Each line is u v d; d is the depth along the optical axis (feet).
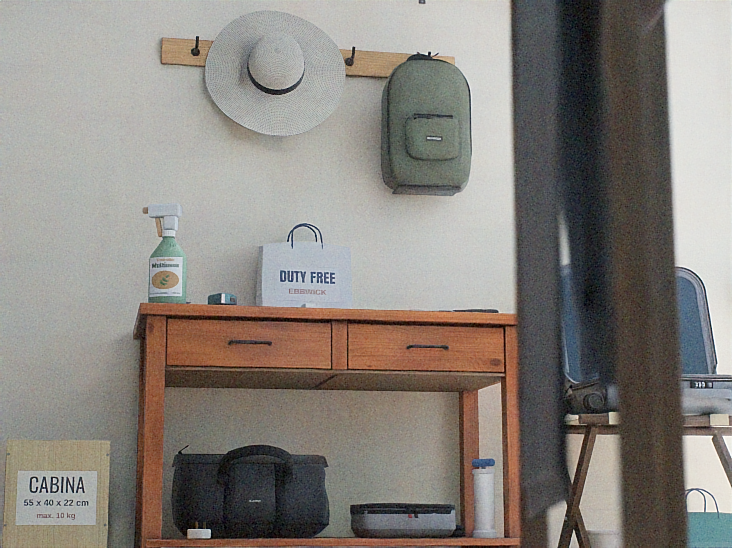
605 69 3.245
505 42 14.080
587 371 3.755
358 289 13.314
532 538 4.292
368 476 13.011
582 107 3.908
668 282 4.461
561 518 13.310
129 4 13.367
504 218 13.740
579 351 13.130
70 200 12.917
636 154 3.162
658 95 4.574
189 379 11.993
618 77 3.193
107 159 13.055
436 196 13.639
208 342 11.293
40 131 12.976
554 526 13.282
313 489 11.647
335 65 13.417
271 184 13.328
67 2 13.248
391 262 13.428
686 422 11.720
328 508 11.772
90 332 12.738
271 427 12.912
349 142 13.560
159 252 11.366
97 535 10.928
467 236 13.629
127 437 12.636
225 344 11.317
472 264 13.588
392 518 11.440
